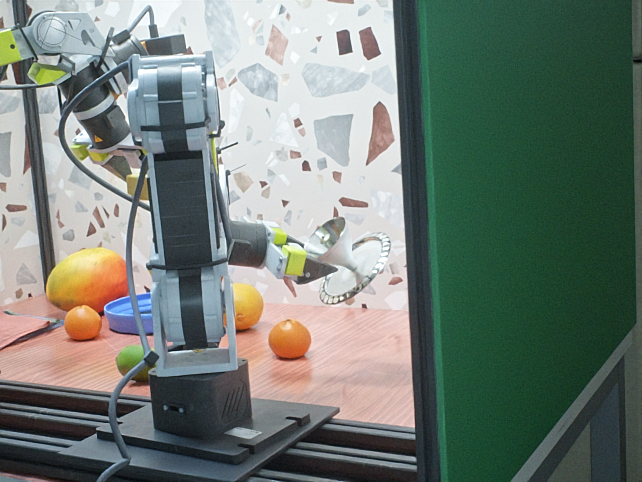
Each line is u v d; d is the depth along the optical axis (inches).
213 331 37.74
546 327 39.45
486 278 32.84
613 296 50.50
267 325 61.38
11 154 73.32
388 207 62.24
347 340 56.57
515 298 35.73
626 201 52.99
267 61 64.57
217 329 37.68
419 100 28.30
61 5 71.90
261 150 65.95
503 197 34.29
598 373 48.84
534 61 37.32
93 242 74.34
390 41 60.26
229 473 34.42
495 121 33.38
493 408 33.73
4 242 72.86
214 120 35.19
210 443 36.46
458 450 30.77
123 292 67.05
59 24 47.97
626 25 52.18
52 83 53.00
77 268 65.96
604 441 56.07
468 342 31.40
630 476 62.11
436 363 29.47
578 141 43.51
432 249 28.90
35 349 59.22
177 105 34.00
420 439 30.17
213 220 37.05
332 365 51.77
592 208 46.08
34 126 74.28
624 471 56.95
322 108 63.25
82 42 48.55
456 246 30.29
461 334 30.82
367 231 63.23
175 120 34.18
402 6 28.15
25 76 73.69
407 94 28.57
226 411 37.77
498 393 34.18
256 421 38.54
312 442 39.52
